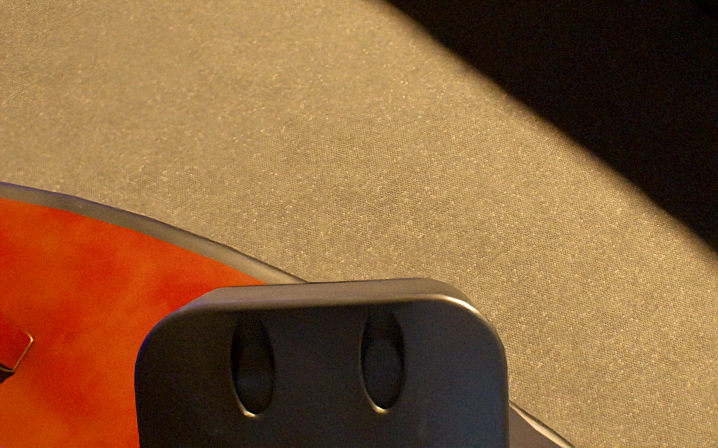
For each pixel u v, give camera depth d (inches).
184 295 19.83
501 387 4.61
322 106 45.65
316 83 46.17
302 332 4.63
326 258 42.55
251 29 47.48
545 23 47.60
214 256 20.18
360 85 46.11
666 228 43.05
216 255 20.19
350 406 4.63
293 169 44.32
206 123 45.32
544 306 41.60
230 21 47.69
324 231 43.07
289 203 43.63
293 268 42.37
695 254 42.52
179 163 44.48
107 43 47.26
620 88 46.06
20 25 47.84
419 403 4.63
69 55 47.01
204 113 45.55
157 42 47.23
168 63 46.72
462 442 4.63
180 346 4.64
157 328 4.65
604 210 43.42
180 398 4.65
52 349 19.36
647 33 47.41
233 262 20.13
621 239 42.84
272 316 4.63
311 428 4.64
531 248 42.69
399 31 47.38
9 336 18.27
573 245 42.74
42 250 20.25
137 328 19.55
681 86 46.13
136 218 20.58
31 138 45.10
